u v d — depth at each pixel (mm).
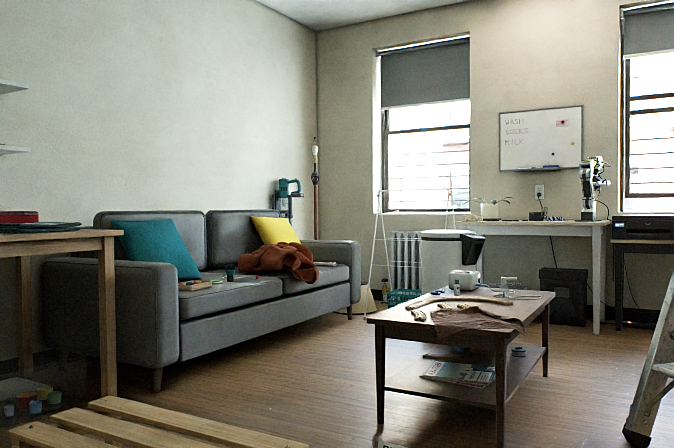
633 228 3581
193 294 2652
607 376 2684
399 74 4922
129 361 2520
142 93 3442
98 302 2608
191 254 3397
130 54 3361
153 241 2924
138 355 2472
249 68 4353
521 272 4321
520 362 2418
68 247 2234
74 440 1133
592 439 1961
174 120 3673
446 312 2162
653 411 1892
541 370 2793
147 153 3478
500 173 4381
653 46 3926
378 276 4955
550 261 4210
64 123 2986
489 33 4392
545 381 2616
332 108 5146
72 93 3027
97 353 2625
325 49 5165
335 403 2348
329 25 5036
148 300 2432
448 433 2025
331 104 5150
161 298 2440
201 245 3485
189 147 3794
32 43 2830
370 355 3109
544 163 4205
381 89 5014
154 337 2434
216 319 2776
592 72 4024
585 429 2049
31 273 2832
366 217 4999
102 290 2382
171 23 3646
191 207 3813
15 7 2754
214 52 4005
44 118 2888
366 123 4971
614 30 3944
